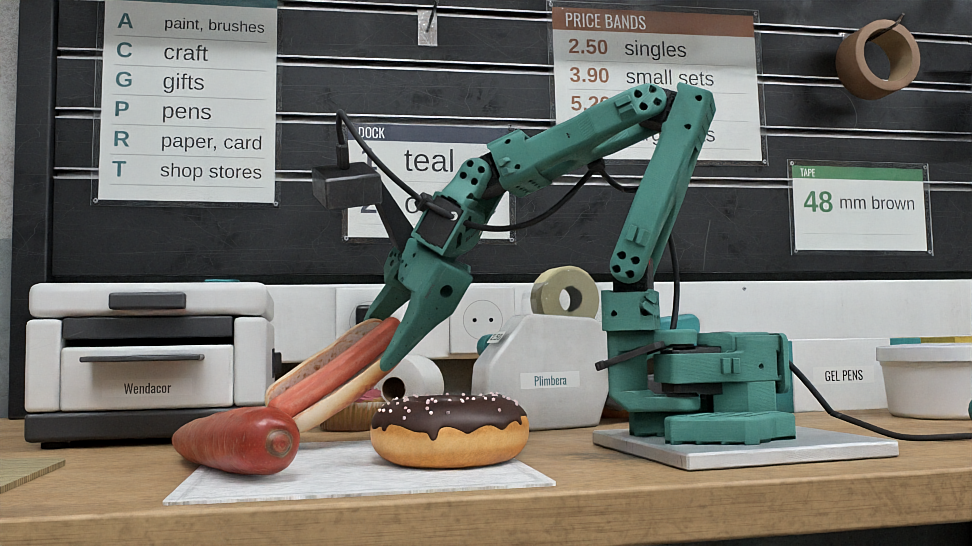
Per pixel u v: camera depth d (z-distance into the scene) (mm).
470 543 440
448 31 1130
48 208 1010
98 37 1050
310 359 650
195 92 1064
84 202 1031
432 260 625
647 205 575
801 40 1224
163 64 1060
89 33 1048
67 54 1055
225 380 709
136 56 1055
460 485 463
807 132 1228
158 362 699
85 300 694
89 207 1031
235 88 1073
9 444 723
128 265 1034
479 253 1113
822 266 1199
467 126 1124
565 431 750
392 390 896
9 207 1058
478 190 619
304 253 1073
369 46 1110
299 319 1037
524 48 1147
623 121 586
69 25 1045
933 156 1247
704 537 463
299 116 1100
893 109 1241
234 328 717
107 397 689
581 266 1136
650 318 580
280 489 461
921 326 1188
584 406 776
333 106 1095
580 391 775
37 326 682
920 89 1252
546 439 691
